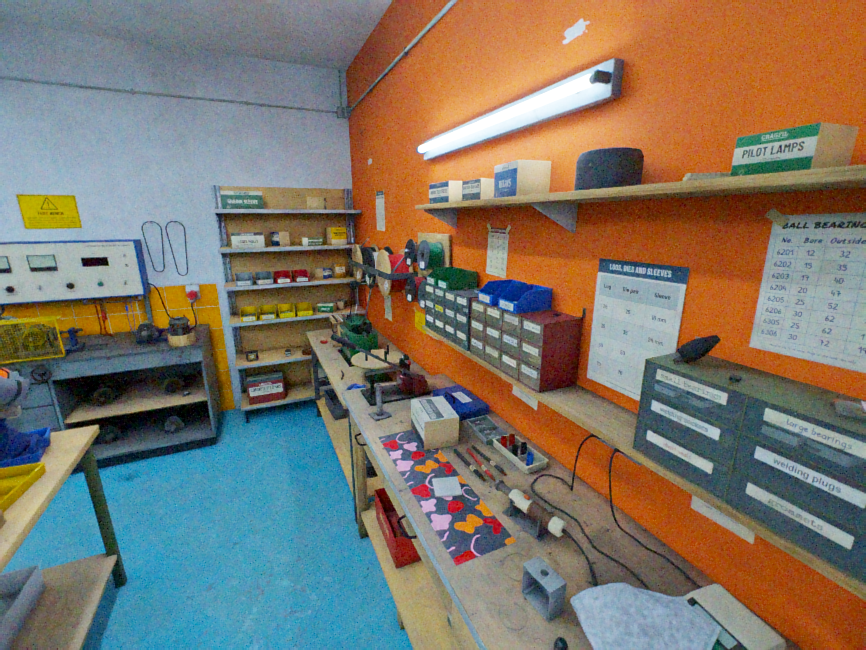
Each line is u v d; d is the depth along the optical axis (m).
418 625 1.562
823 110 0.695
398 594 1.692
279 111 3.335
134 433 3.124
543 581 0.865
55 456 1.554
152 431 3.153
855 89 0.657
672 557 1.026
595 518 1.162
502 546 1.062
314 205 3.312
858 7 0.643
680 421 0.827
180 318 2.828
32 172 2.800
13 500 1.296
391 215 2.813
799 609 0.815
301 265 3.687
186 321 2.859
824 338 0.729
